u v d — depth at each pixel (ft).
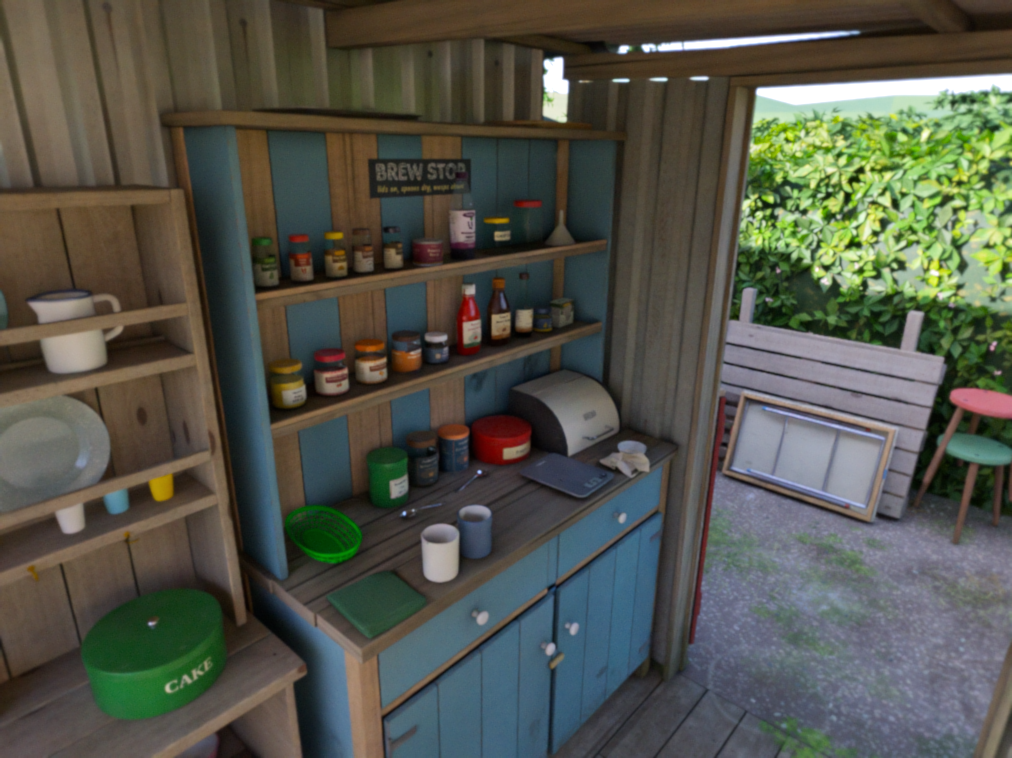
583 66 6.431
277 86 4.502
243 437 4.382
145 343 3.981
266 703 4.471
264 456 4.235
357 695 4.136
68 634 4.181
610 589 6.325
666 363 6.807
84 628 4.247
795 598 9.035
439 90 5.641
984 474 11.537
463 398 6.434
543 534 5.162
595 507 5.697
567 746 6.744
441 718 4.724
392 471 5.383
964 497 10.204
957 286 11.103
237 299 3.958
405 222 5.405
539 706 5.792
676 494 7.041
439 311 5.923
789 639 8.268
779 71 5.269
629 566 6.529
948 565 9.802
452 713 4.813
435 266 4.958
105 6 3.727
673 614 7.272
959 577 9.525
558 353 7.335
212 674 3.941
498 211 6.199
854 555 10.022
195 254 4.168
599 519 5.941
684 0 2.951
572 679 6.157
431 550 4.456
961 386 11.425
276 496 4.351
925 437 10.916
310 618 4.268
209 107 4.267
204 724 3.688
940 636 8.348
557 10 3.391
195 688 3.834
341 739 4.516
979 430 11.416
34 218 3.552
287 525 4.961
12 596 3.892
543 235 6.781
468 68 5.829
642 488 6.464
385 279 4.639
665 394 6.925
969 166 10.576
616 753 6.672
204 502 4.054
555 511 5.459
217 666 3.985
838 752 6.705
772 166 13.231
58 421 3.842
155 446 4.321
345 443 5.465
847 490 11.157
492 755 5.379
